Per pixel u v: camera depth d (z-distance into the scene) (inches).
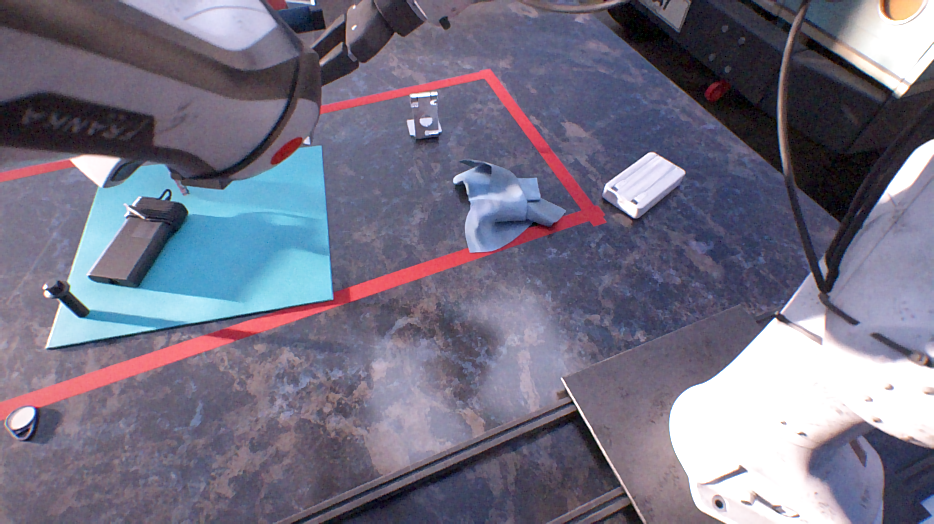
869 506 19.15
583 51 46.81
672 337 26.68
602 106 41.42
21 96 5.91
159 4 9.11
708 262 31.34
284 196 33.49
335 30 23.49
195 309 27.80
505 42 47.36
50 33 5.60
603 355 27.03
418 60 44.88
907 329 10.35
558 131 39.14
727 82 67.27
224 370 25.76
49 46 5.71
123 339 26.68
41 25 5.47
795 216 15.13
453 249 31.31
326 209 33.03
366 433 23.99
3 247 30.22
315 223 32.07
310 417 24.38
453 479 22.82
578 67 45.04
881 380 10.74
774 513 20.67
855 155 71.44
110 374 25.43
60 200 32.77
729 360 25.94
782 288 30.27
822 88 57.16
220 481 22.46
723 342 26.60
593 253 31.49
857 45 54.75
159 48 6.93
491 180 33.46
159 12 7.31
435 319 28.08
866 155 70.26
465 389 25.54
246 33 9.55
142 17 6.71
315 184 34.30
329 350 26.66
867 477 19.35
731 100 104.14
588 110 41.01
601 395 24.50
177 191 33.43
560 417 24.01
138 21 6.56
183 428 23.87
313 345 26.81
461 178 33.73
